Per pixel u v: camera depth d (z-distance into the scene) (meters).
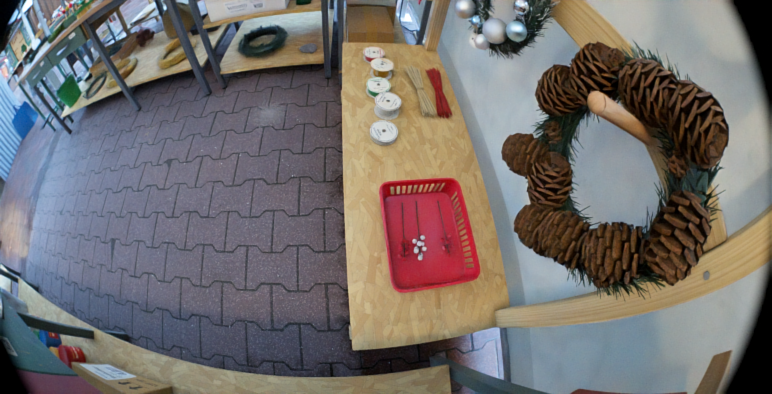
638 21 0.202
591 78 0.188
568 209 0.270
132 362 0.438
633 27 0.219
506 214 0.724
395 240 0.615
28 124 0.930
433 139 0.766
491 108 0.767
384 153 0.727
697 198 0.082
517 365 0.585
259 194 0.982
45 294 0.501
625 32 0.241
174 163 1.008
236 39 1.279
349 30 1.047
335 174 1.050
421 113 0.810
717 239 0.080
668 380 0.119
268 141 1.098
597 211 0.378
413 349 0.777
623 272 0.166
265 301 0.806
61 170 0.884
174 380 0.456
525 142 0.304
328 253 0.906
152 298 0.729
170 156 1.021
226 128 1.116
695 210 0.084
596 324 0.339
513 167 0.324
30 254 0.541
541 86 0.254
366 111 0.793
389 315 0.539
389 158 0.721
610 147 0.341
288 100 1.215
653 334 0.194
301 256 0.892
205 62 1.099
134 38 1.156
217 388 0.479
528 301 0.586
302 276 0.861
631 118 0.128
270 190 0.994
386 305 0.549
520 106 0.615
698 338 0.095
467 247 0.624
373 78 0.827
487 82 0.768
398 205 0.656
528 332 0.567
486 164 0.834
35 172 0.813
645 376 0.173
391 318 0.536
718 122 0.051
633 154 0.287
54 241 0.674
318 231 0.939
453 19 0.942
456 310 0.552
